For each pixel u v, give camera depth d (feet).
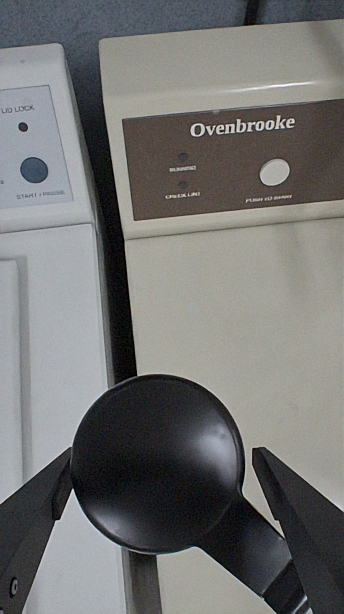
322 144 1.592
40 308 1.763
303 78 1.422
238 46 1.466
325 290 1.785
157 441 0.388
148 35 1.484
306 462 1.573
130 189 1.655
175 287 1.791
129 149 1.526
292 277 1.803
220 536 0.384
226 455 0.392
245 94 1.426
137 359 1.704
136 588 1.878
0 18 1.760
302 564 0.320
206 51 1.459
